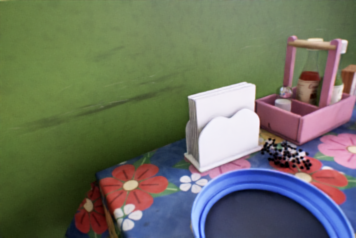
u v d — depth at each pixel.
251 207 0.334
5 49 0.391
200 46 0.589
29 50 0.409
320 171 0.396
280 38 0.734
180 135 0.648
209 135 0.405
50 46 0.423
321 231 0.293
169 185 0.398
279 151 0.411
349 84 0.608
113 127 0.537
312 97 0.543
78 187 0.540
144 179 0.417
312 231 0.293
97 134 0.523
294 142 0.471
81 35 0.443
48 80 0.439
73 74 0.458
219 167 0.429
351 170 0.391
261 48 0.704
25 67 0.414
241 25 0.636
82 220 0.494
